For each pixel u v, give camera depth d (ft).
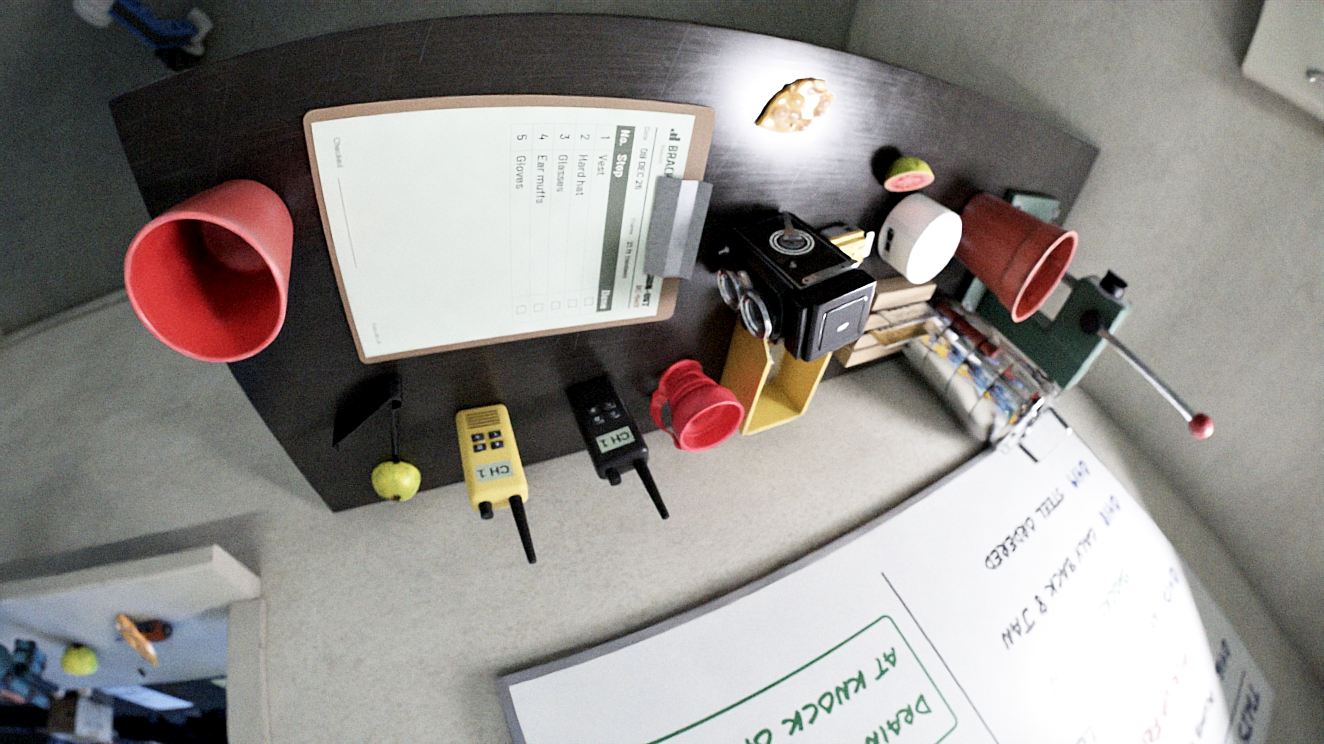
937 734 1.160
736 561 1.693
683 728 1.195
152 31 1.276
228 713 0.919
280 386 1.139
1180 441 2.054
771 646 1.413
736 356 1.884
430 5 2.542
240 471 1.635
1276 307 1.308
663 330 1.692
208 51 1.921
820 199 1.561
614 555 1.666
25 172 1.403
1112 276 1.812
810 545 1.764
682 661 1.358
